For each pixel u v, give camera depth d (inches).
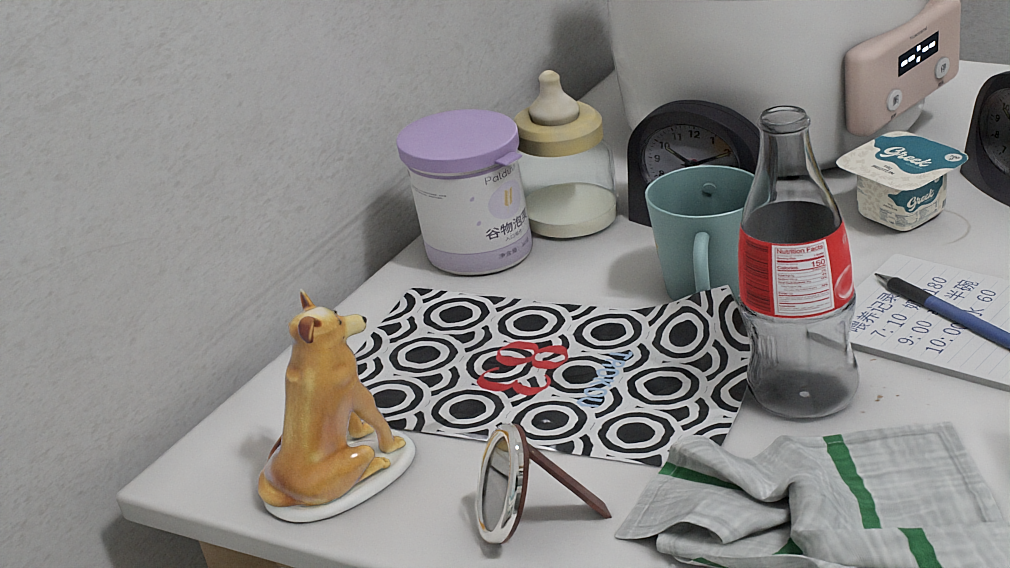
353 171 43.47
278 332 42.24
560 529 34.08
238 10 38.02
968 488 33.64
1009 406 35.93
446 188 41.18
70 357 35.88
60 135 34.11
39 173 33.85
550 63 51.28
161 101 36.49
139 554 39.47
